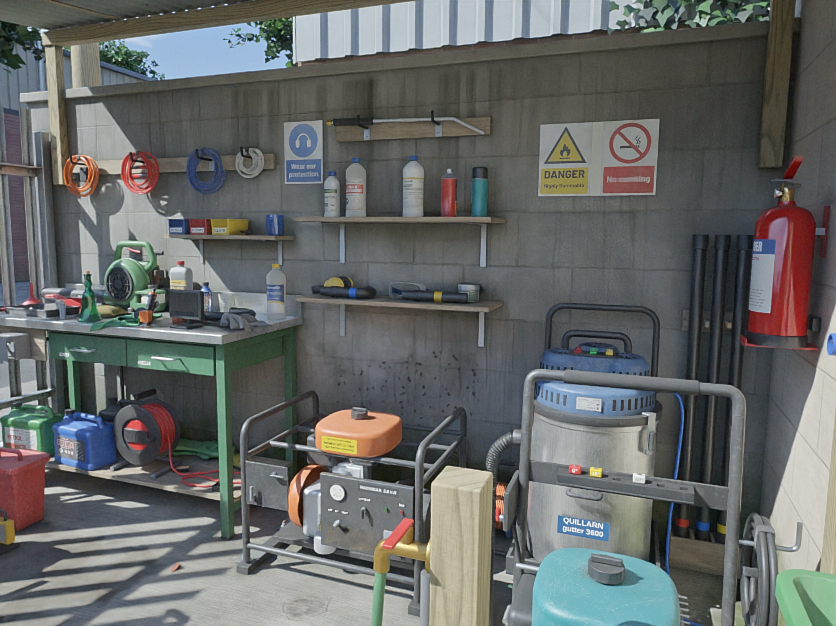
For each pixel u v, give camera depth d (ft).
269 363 9.773
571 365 6.525
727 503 4.179
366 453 7.130
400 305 7.938
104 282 9.873
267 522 8.654
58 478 10.113
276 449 9.904
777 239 5.353
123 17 9.796
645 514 6.524
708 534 7.538
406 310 8.845
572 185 7.840
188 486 8.591
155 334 7.982
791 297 5.352
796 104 6.753
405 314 8.857
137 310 8.543
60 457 9.362
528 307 8.219
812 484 5.410
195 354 7.993
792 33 6.710
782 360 6.759
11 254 10.444
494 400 8.525
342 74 8.775
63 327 8.549
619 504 6.326
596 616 3.292
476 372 8.574
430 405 8.873
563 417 6.333
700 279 7.226
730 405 7.264
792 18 6.695
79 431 9.102
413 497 6.487
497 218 7.733
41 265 10.966
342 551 7.345
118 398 10.990
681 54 7.255
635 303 7.736
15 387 10.638
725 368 7.453
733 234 7.267
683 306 7.544
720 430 7.548
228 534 8.124
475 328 8.510
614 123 7.585
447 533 2.669
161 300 9.745
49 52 10.472
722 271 7.133
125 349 8.409
